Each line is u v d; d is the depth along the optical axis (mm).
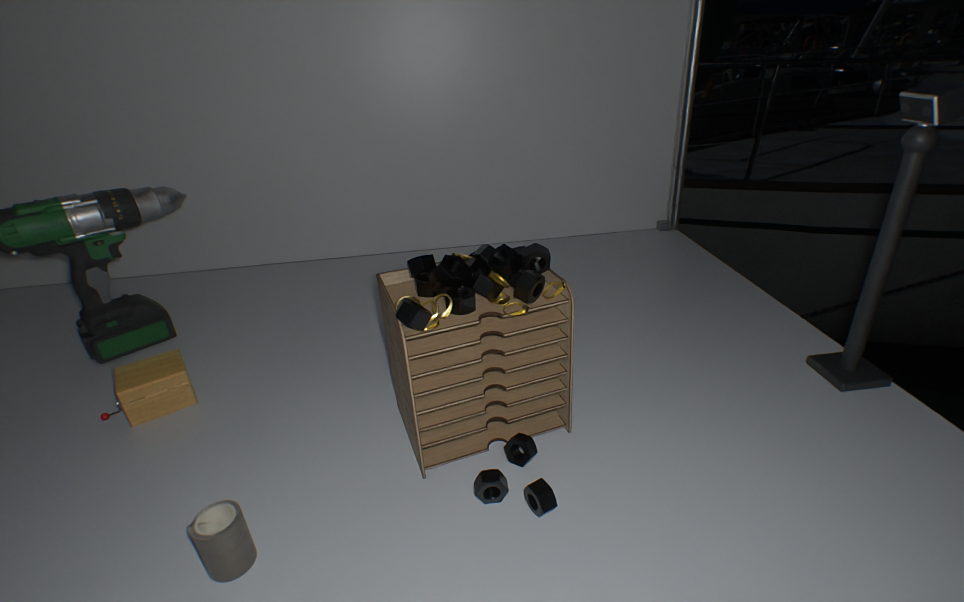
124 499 485
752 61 2588
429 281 479
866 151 3471
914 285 2024
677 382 600
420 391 455
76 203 645
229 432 564
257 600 388
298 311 821
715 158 3536
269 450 535
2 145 869
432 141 947
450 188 989
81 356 731
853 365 580
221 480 500
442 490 474
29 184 901
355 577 400
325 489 483
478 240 1042
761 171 3150
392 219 1003
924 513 424
